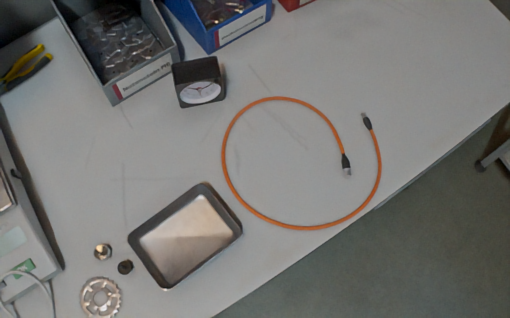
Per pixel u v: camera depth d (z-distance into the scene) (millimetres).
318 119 728
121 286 620
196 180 684
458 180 1648
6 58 772
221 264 636
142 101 736
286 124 723
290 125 723
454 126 729
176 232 651
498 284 1489
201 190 663
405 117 733
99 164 692
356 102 742
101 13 788
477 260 1526
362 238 1559
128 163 693
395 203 1610
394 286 1492
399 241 1555
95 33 769
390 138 717
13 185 609
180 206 662
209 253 640
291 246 647
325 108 736
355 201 675
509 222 1583
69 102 735
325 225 654
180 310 609
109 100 708
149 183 681
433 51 790
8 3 742
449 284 1493
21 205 596
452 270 1512
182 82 657
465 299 1470
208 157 699
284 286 1492
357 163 699
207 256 638
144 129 716
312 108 729
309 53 779
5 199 577
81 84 749
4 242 579
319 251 1540
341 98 744
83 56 645
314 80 757
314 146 709
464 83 764
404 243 1552
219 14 787
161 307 610
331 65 770
